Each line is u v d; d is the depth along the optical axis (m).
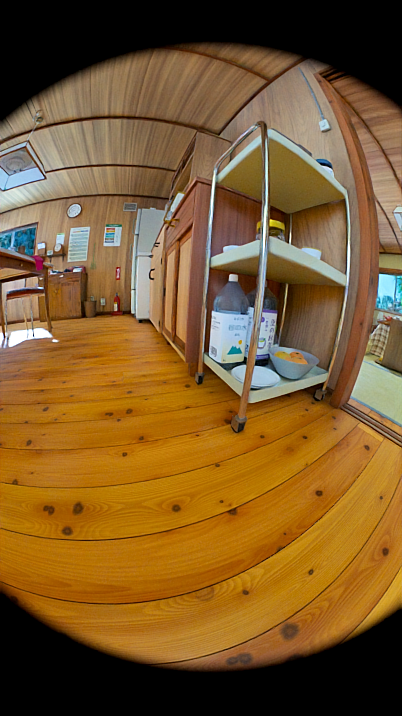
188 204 0.547
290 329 0.729
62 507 0.166
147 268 1.787
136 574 0.106
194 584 0.106
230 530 0.193
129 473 0.279
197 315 0.631
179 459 0.334
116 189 1.893
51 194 1.384
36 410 0.371
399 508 0.139
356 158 0.224
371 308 0.433
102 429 0.379
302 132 0.328
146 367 0.779
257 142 0.219
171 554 0.148
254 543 0.169
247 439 0.405
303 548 0.146
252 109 0.455
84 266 2.300
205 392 0.615
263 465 0.327
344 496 0.222
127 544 0.148
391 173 0.569
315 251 0.361
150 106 0.451
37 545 0.078
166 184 1.975
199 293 0.606
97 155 0.977
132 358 0.871
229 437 0.410
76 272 2.029
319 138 0.287
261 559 0.142
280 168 0.298
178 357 0.939
